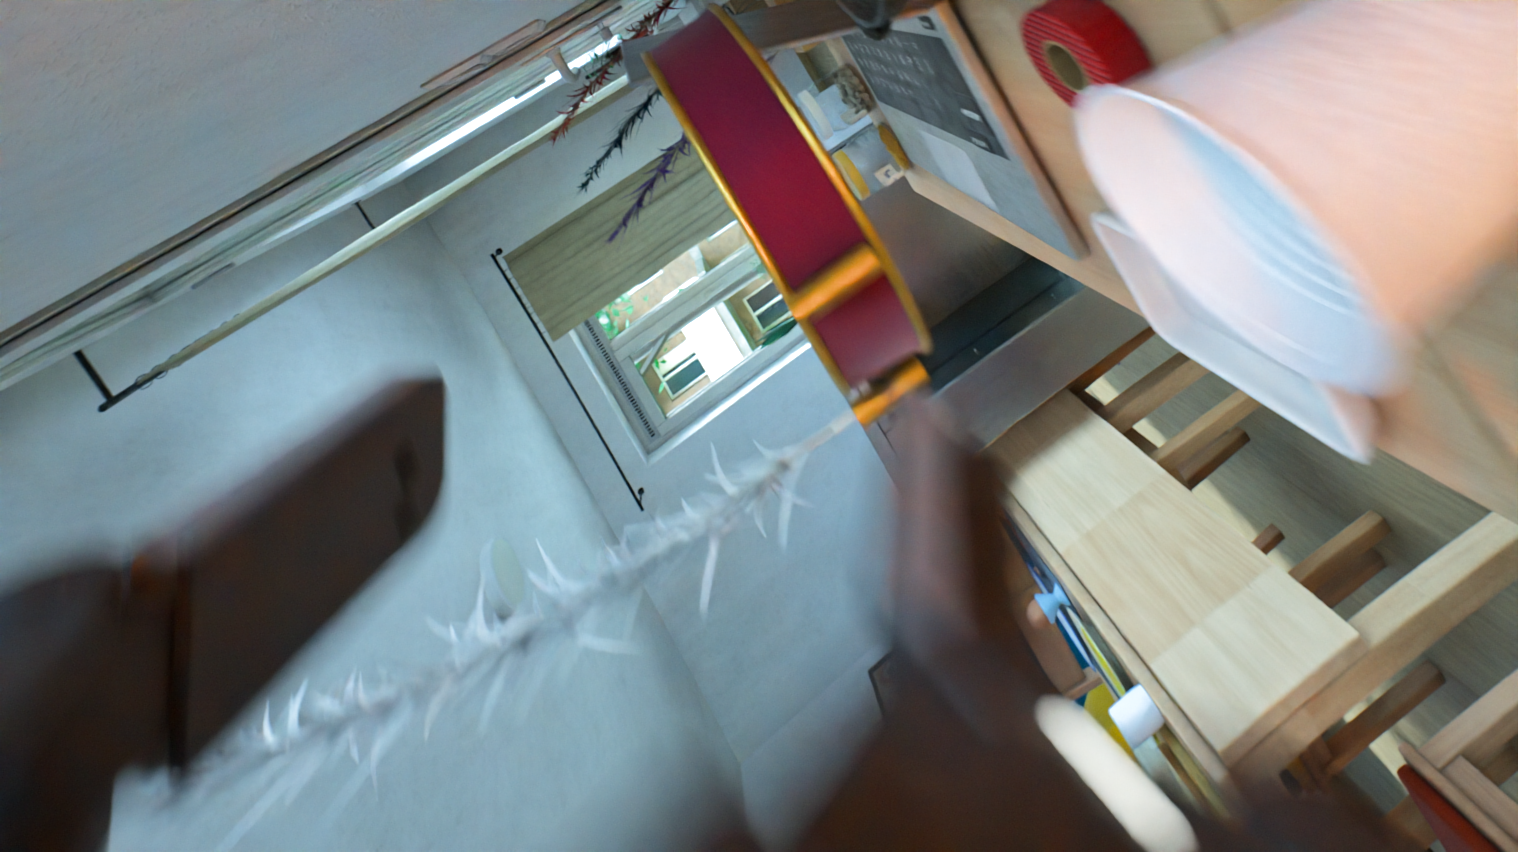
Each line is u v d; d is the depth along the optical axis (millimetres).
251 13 388
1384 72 162
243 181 944
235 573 89
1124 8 371
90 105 395
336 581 102
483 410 4398
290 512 95
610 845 3550
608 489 5233
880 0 428
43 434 2192
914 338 357
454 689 3087
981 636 62
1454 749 1522
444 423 120
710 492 5325
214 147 655
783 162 329
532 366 5180
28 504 2074
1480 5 169
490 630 384
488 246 5157
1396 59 164
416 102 1114
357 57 621
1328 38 171
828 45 1006
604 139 5277
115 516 2243
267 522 92
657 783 4174
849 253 328
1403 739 2791
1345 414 373
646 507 5264
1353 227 150
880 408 389
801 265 326
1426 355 334
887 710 58
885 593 70
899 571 72
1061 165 541
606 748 3876
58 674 73
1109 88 181
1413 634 1389
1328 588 2164
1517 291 235
